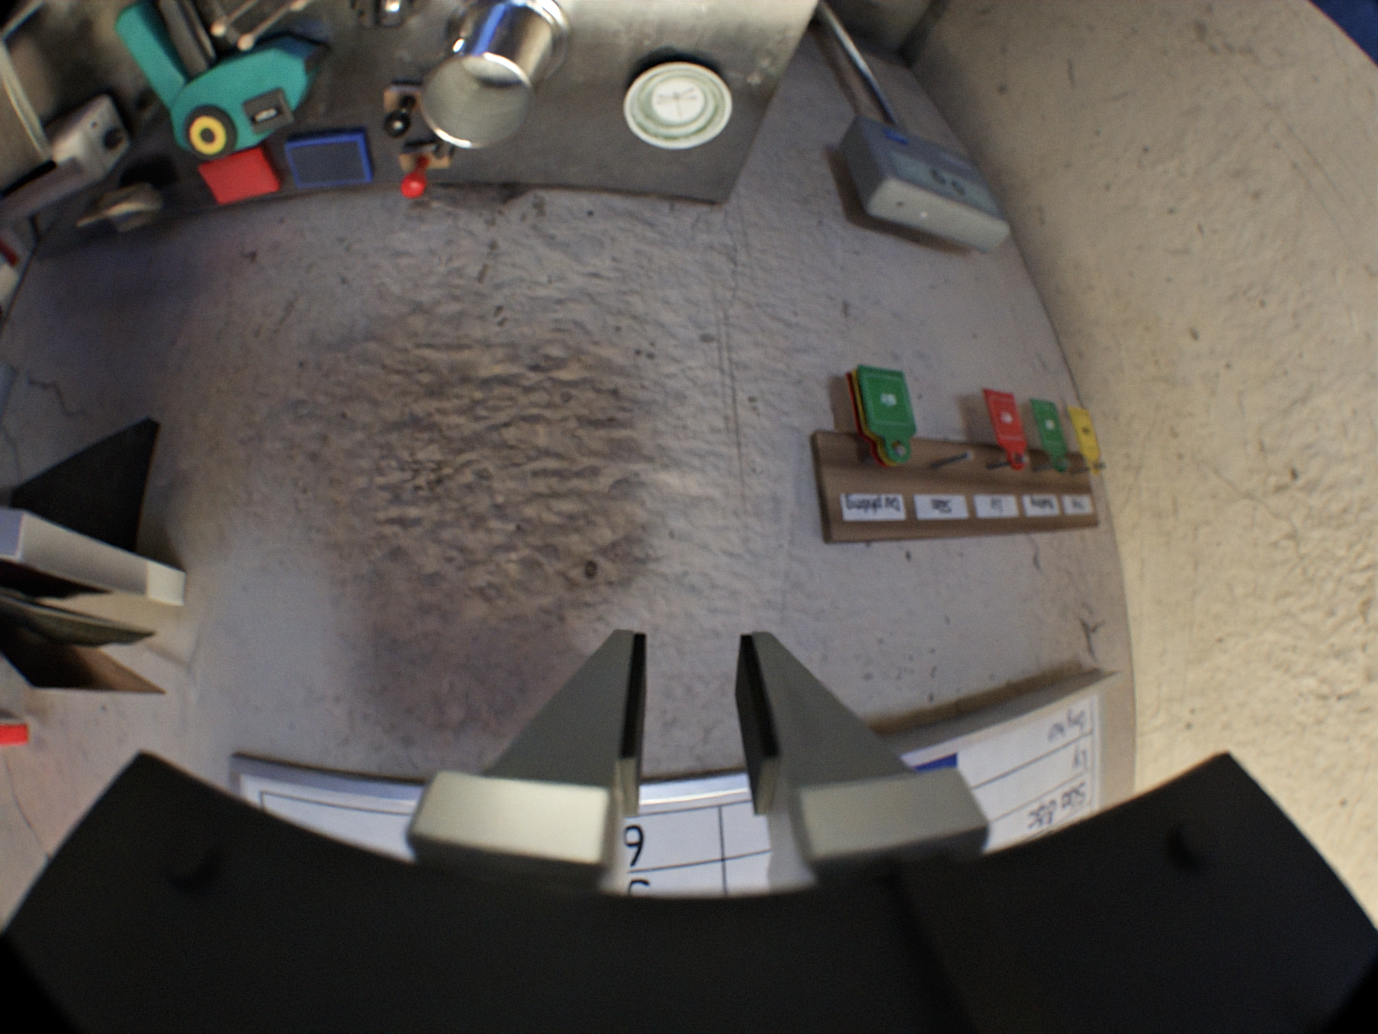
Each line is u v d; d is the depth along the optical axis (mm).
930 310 597
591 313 467
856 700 415
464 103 314
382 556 354
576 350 451
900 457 422
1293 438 303
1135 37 371
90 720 203
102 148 179
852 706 412
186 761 240
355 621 332
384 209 448
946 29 772
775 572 433
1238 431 381
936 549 484
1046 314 691
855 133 550
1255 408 355
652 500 426
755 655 77
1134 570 537
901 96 836
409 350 410
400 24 240
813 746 57
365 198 446
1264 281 315
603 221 508
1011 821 398
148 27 120
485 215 475
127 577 212
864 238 609
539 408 425
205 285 364
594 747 55
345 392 382
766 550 437
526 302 454
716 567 422
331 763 290
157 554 284
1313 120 163
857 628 436
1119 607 543
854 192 642
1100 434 604
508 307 448
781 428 480
